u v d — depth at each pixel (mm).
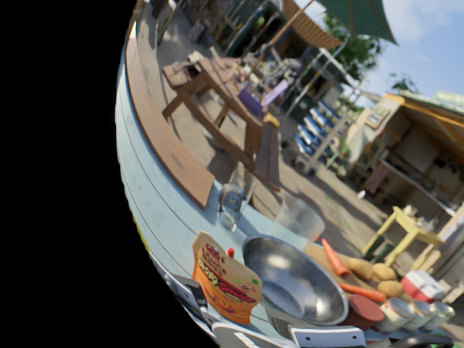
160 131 238
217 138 1267
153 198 103
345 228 2771
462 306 2299
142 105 151
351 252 2232
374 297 492
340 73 7238
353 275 577
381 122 5401
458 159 6690
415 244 4226
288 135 4701
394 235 3948
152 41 746
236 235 347
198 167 366
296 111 6922
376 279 642
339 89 7659
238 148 1392
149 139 165
